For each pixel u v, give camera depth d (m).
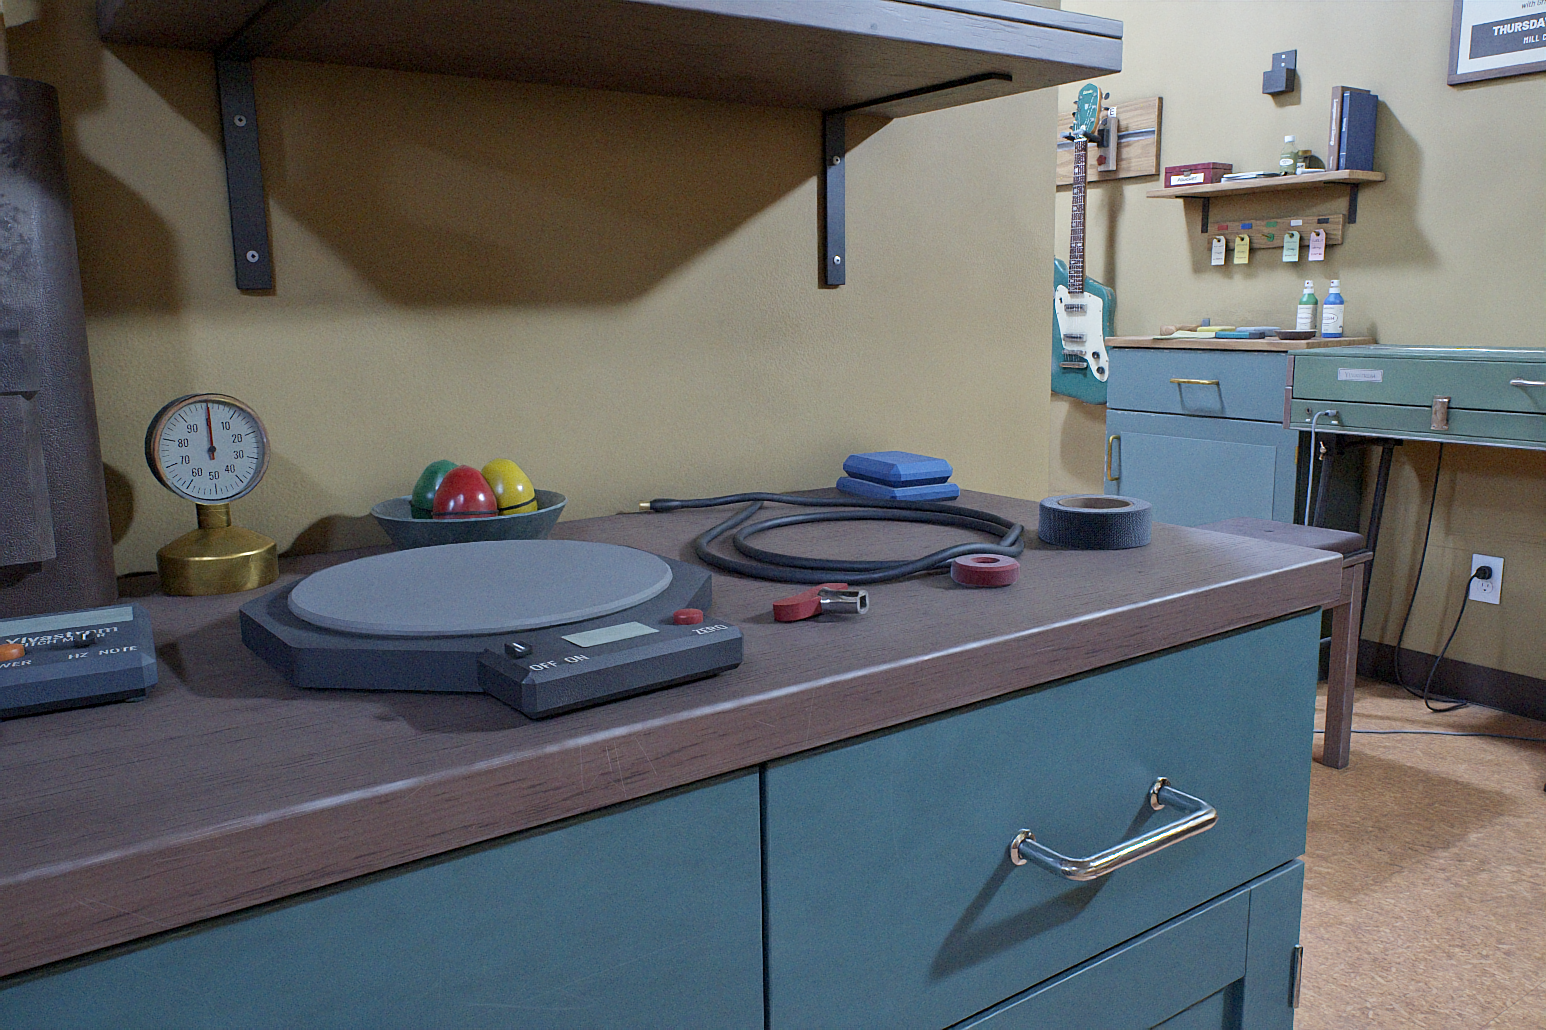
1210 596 0.650
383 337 0.783
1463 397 2.443
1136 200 3.593
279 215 0.736
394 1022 0.418
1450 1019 1.673
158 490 0.719
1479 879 2.068
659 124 0.877
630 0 0.598
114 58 0.675
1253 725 0.707
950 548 0.670
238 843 0.371
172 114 0.695
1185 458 3.193
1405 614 3.064
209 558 0.660
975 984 0.595
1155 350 3.233
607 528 0.842
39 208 0.580
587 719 0.456
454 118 0.790
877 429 1.039
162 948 0.370
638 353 0.893
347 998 0.407
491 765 0.417
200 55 0.699
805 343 0.981
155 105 0.690
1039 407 1.153
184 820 0.371
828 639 0.558
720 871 0.492
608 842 0.458
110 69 0.674
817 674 0.506
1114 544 0.742
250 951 0.385
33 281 0.581
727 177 0.916
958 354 1.082
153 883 0.358
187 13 0.606
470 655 0.479
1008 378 1.123
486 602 0.533
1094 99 3.512
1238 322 3.359
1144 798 0.655
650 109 0.871
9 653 0.473
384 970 0.413
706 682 0.498
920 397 1.062
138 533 0.716
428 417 0.808
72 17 0.661
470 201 0.804
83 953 0.359
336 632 0.510
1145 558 0.718
